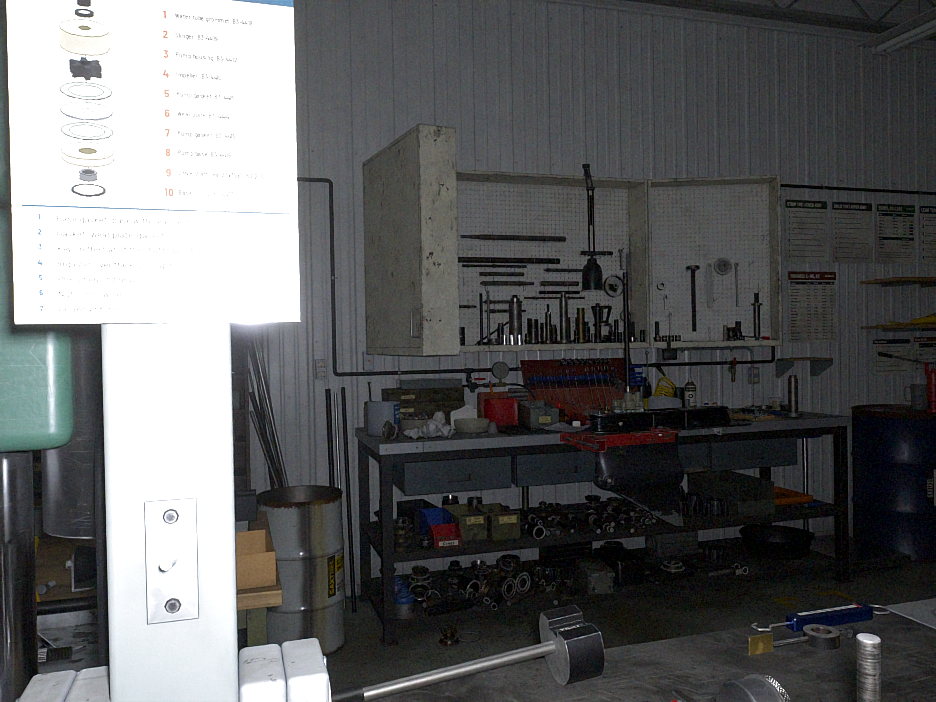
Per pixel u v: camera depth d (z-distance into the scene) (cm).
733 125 466.3
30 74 33.9
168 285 35.7
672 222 436.0
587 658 93.0
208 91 36.2
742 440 387.9
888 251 501.7
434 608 337.8
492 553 421.0
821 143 486.1
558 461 356.4
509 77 421.6
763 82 472.6
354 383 397.0
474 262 409.5
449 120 412.1
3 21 51.9
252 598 148.8
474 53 416.1
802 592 389.9
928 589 391.0
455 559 414.7
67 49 34.3
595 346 414.2
